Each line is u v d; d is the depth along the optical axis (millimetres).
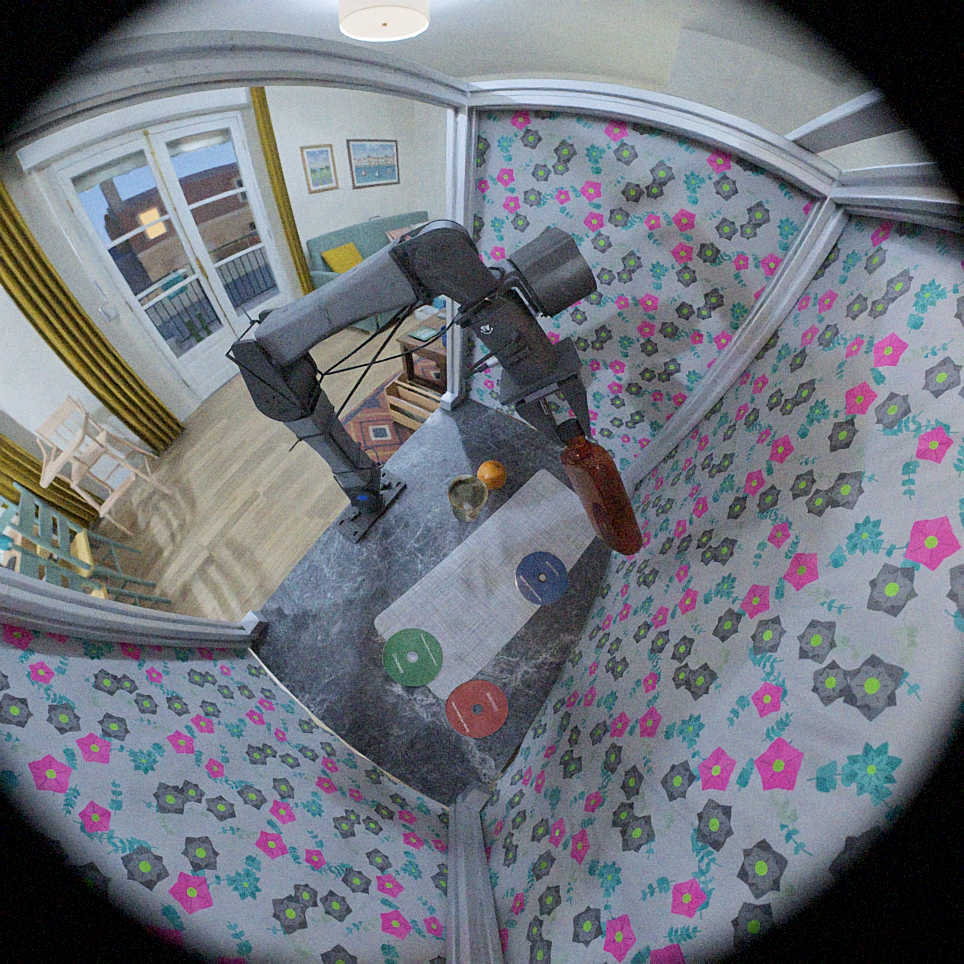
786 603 121
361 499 513
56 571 388
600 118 183
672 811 82
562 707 341
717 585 214
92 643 125
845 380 111
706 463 348
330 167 1550
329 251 1919
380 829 179
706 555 255
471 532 595
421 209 2702
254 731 230
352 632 465
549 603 506
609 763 176
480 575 541
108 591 625
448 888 106
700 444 398
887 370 67
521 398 300
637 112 140
